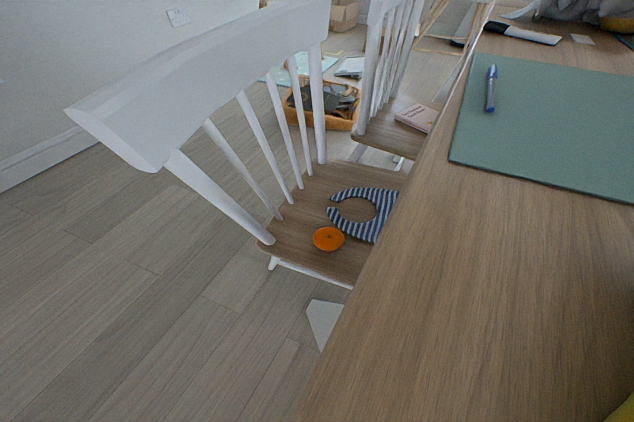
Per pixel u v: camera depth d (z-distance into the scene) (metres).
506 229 0.168
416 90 1.716
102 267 0.833
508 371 0.116
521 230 0.168
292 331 0.731
